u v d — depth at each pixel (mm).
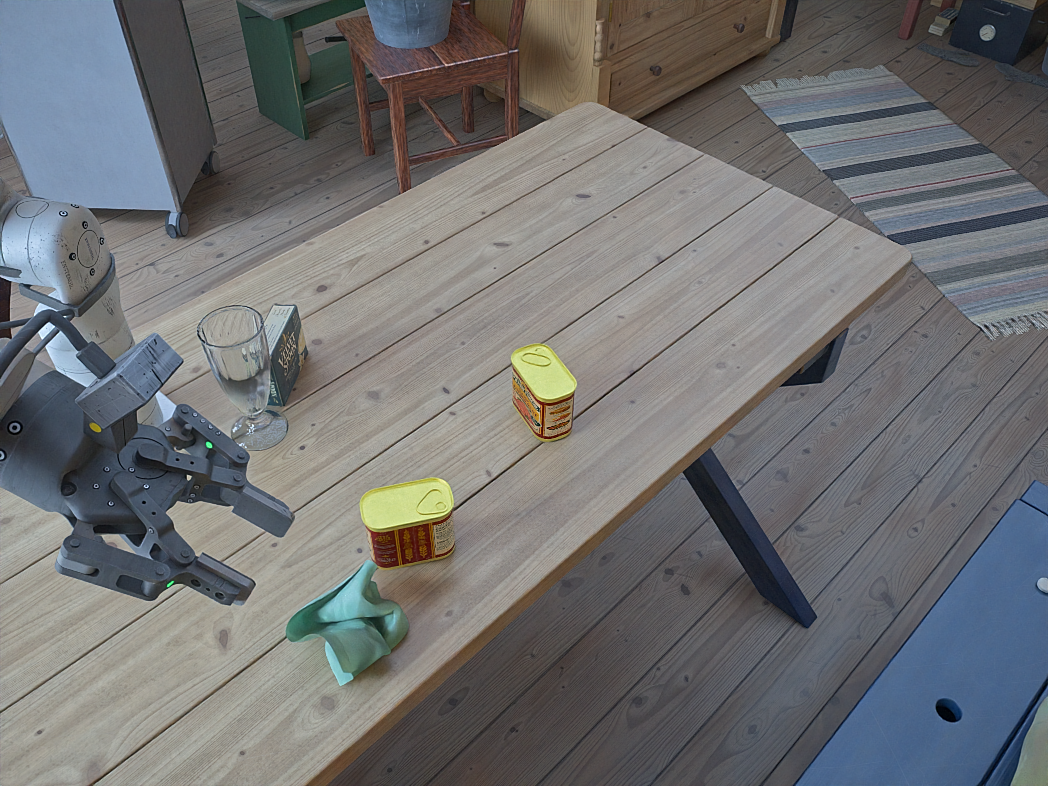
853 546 2018
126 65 2395
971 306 2589
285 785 892
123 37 2340
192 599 1035
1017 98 3458
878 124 3292
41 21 2320
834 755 1230
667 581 1948
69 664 979
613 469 1177
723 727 1726
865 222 2879
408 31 2621
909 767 1220
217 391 1264
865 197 2964
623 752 1689
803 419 2283
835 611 1903
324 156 3099
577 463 1183
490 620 1022
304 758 911
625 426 1230
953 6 3962
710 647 1841
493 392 1271
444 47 2675
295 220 2839
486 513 1125
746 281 1451
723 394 1275
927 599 1927
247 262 2689
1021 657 1335
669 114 3333
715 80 3521
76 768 901
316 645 997
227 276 2642
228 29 3764
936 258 2743
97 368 504
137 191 2666
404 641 1002
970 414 2304
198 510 1122
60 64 2399
